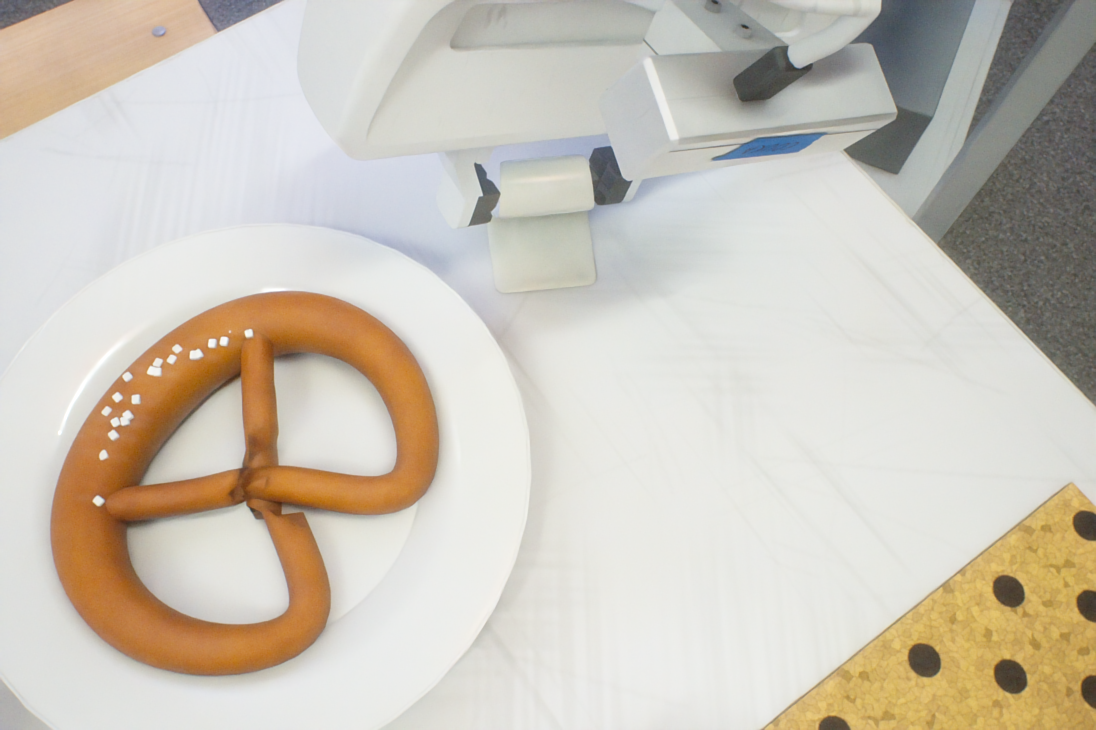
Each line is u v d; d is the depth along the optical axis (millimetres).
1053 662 335
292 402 368
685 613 344
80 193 412
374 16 255
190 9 821
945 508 360
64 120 428
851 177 419
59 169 417
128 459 337
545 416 373
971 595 344
